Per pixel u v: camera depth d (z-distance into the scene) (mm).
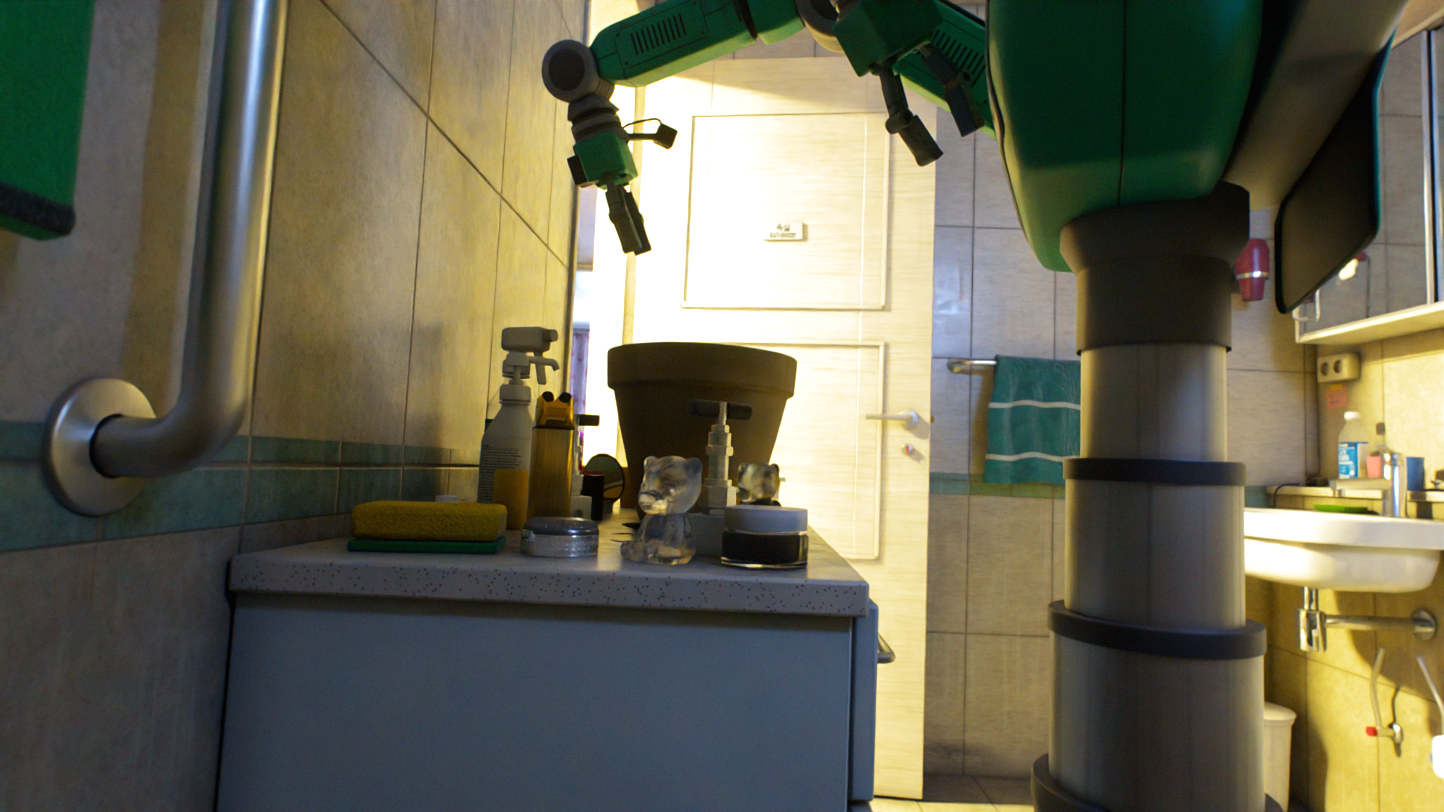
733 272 2307
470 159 970
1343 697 2064
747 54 2497
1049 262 731
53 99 352
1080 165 507
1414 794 1836
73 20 361
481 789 540
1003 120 520
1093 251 593
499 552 622
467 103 953
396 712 544
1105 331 584
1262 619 2361
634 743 542
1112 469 563
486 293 1047
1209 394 561
